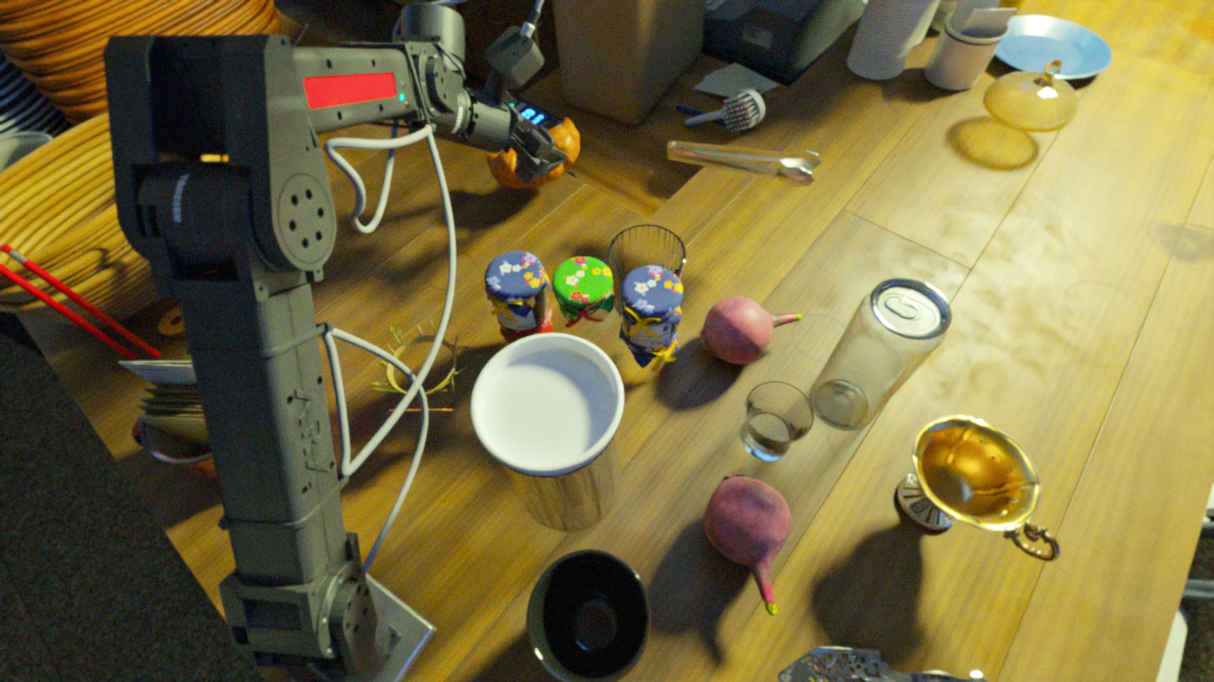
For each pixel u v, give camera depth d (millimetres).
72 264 572
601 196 754
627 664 379
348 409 595
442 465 555
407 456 562
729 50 1074
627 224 723
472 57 2405
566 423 385
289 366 315
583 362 412
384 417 588
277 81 271
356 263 711
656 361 608
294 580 343
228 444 318
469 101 568
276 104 271
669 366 604
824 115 824
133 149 274
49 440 1699
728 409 572
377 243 728
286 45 277
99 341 663
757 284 659
